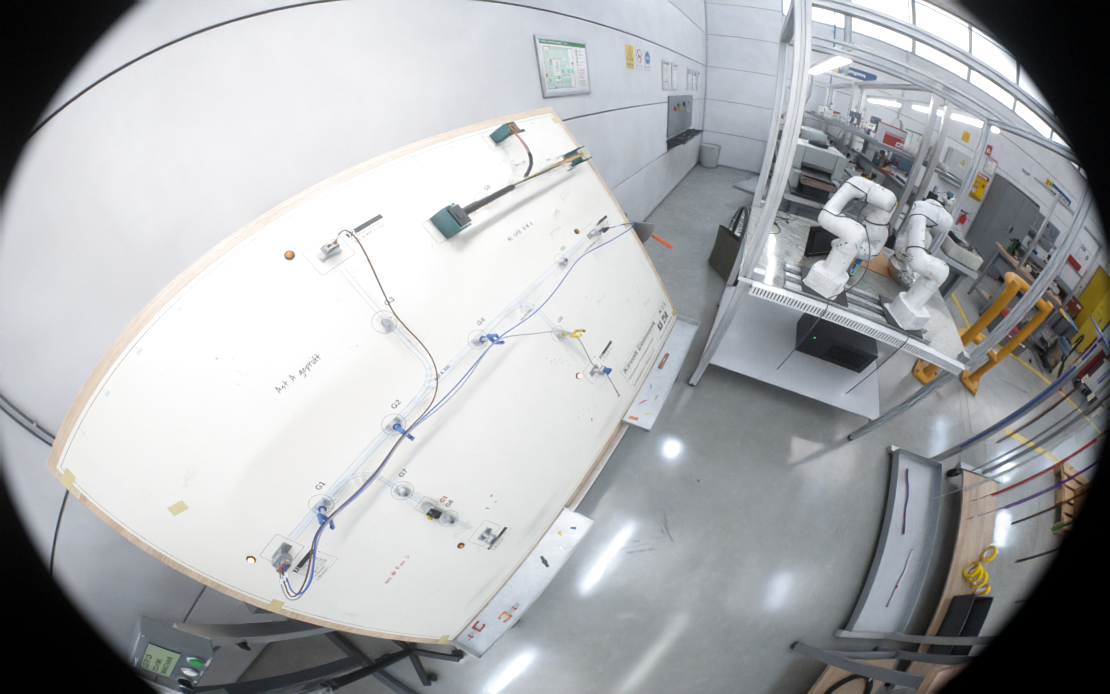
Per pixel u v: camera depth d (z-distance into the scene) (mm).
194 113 232
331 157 559
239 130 341
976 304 1578
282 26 233
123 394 185
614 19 1034
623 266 950
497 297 640
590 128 1419
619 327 925
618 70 1343
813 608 643
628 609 861
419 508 503
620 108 1612
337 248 408
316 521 373
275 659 498
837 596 640
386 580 429
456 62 648
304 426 388
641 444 1396
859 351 1133
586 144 1462
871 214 655
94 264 182
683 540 1046
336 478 411
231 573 237
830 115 1773
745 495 1132
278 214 357
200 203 354
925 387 724
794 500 1054
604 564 1022
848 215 1231
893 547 668
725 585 858
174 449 236
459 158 571
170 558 165
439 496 533
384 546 444
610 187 1936
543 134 734
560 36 870
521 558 656
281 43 267
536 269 712
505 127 574
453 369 571
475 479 590
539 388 711
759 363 1364
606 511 1192
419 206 521
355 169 433
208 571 207
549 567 646
